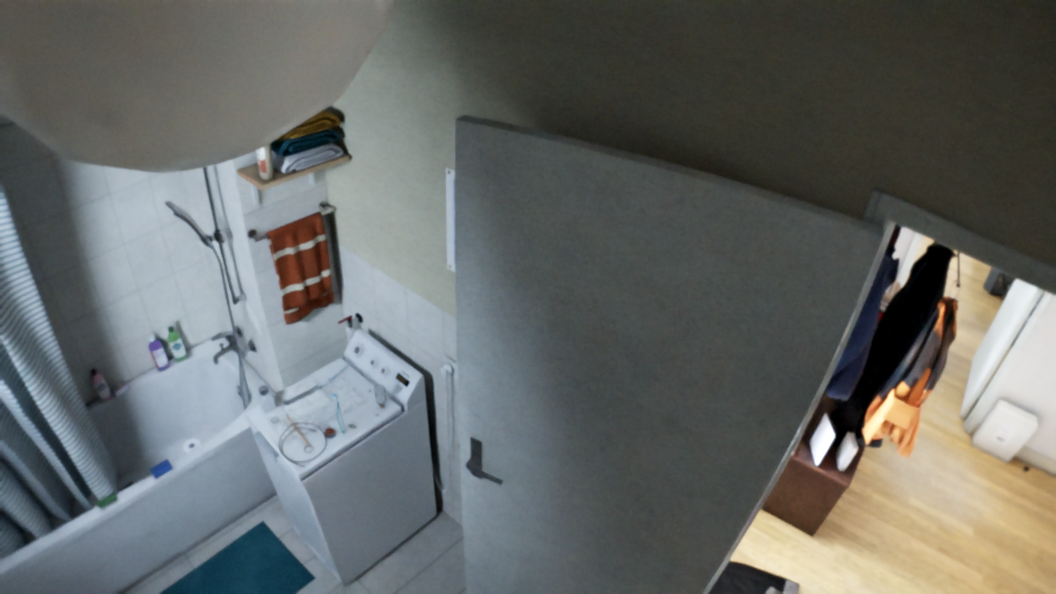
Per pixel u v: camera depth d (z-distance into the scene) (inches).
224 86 6.35
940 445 120.93
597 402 52.50
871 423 85.08
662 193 39.67
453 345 77.20
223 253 79.77
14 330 55.76
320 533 77.56
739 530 51.85
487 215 48.16
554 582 73.36
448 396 83.93
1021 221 28.44
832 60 33.23
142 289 90.64
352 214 81.36
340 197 81.84
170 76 5.72
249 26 5.99
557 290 48.43
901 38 29.44
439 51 56.68
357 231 82.30
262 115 7.34
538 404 56.52
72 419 65.96
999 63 26.05
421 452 89.58
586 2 43.59
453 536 99.75
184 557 86.99
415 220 71.37
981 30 25.99
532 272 48.79
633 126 45.91
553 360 52.59
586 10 43.93
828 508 95.83
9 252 55.00
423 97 61.17
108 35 5.05
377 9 7.90
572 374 52.30
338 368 86.41
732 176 41.97
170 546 82.84
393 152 68.80
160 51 5.46
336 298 94.25
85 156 6.60
